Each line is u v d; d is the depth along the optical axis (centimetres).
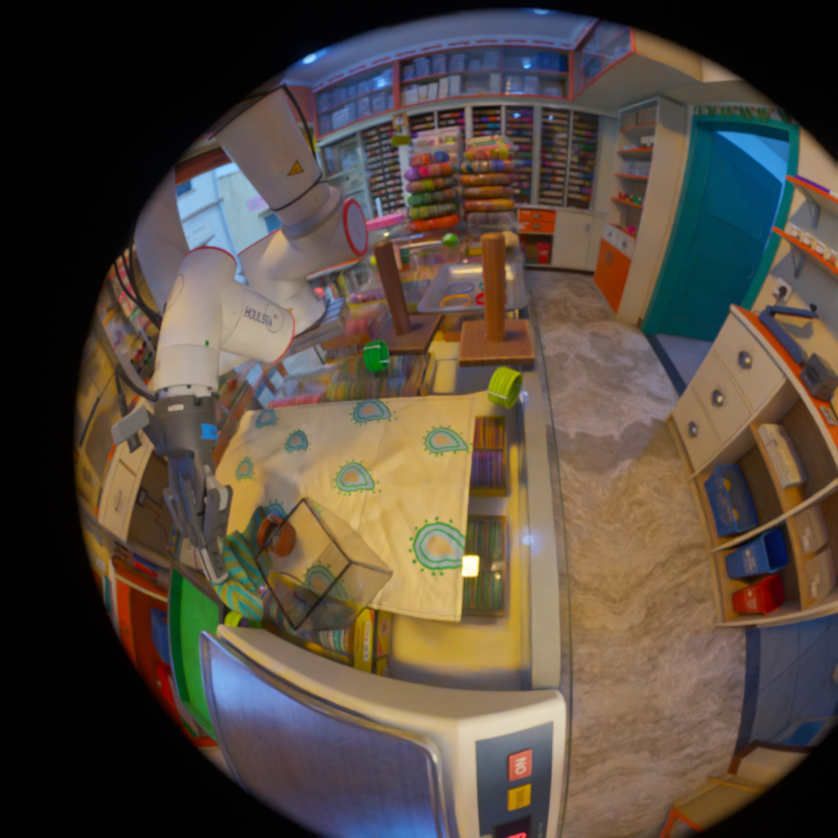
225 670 5.9
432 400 32.8
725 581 87.7
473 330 39.4
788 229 39.9
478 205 92.6
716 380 101.9
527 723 10.3
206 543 11.6
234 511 22.6
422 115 116.2
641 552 109.6
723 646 75.5
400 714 8.9
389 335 39.5
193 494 10.9
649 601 95.9
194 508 11.0
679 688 68.1
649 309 194.5
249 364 121.8
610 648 85.5
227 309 13.0
